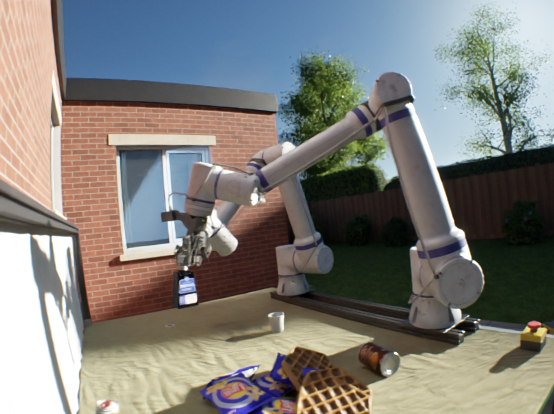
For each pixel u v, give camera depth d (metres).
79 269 1.621
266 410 0.646
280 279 1.901
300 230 1.721
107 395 0.830
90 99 3.778
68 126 3.643
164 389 0.884
